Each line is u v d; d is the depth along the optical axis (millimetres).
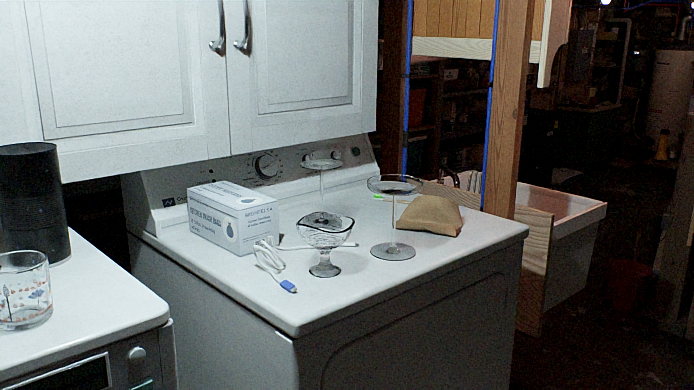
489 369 1490
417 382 1280
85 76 1106
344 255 1257
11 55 1015
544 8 1579
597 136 6793
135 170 1212
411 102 4469
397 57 1951
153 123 1224
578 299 3807
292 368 1019
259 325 1077
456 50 1818
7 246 973
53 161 966
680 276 3350
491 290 1409
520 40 1606
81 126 1124
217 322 1206
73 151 1123
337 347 1081
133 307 857
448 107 5168
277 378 1061
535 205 2340
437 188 1981
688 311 3535
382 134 2073
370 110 1634
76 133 1125
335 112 1556
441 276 1260
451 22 1812
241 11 1296
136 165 1211
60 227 993
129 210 1451
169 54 1207
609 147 7082
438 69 4509
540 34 1601
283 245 1310
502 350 1521
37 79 1059
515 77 1639
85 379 786
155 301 875
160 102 1217
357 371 1130
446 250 1289
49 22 1045
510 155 1699
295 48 1417
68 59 1079
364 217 1498
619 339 3334
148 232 1392
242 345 1142
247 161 1544
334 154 1715
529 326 1810
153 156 1232
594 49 7119
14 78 1026
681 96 6708
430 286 1238
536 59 1624
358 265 1207
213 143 1322
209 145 1316
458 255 1270
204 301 1233
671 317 3432
